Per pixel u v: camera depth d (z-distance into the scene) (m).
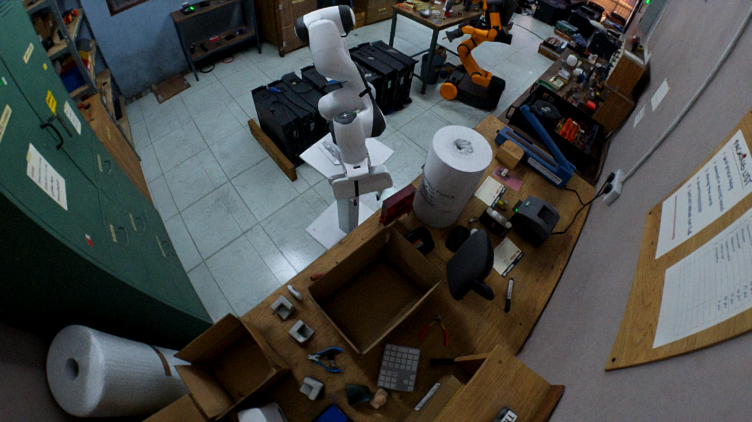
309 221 2.012
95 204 0.808
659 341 0.301
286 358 0.750
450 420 0.433
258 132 2.298
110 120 1.604
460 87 3.058
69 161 0.717
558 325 0.737
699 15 0.877
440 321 0.886
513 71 3.842
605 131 1.746
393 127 2.758
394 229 0.884
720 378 0.144
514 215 1.133
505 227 1.085
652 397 0.230
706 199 0.398
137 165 1.890
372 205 2.165
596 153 1.690
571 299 0.794
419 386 0.737
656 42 1.715
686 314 0.281
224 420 0.567
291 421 0.615
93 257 0.604
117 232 0.896
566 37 5.208
